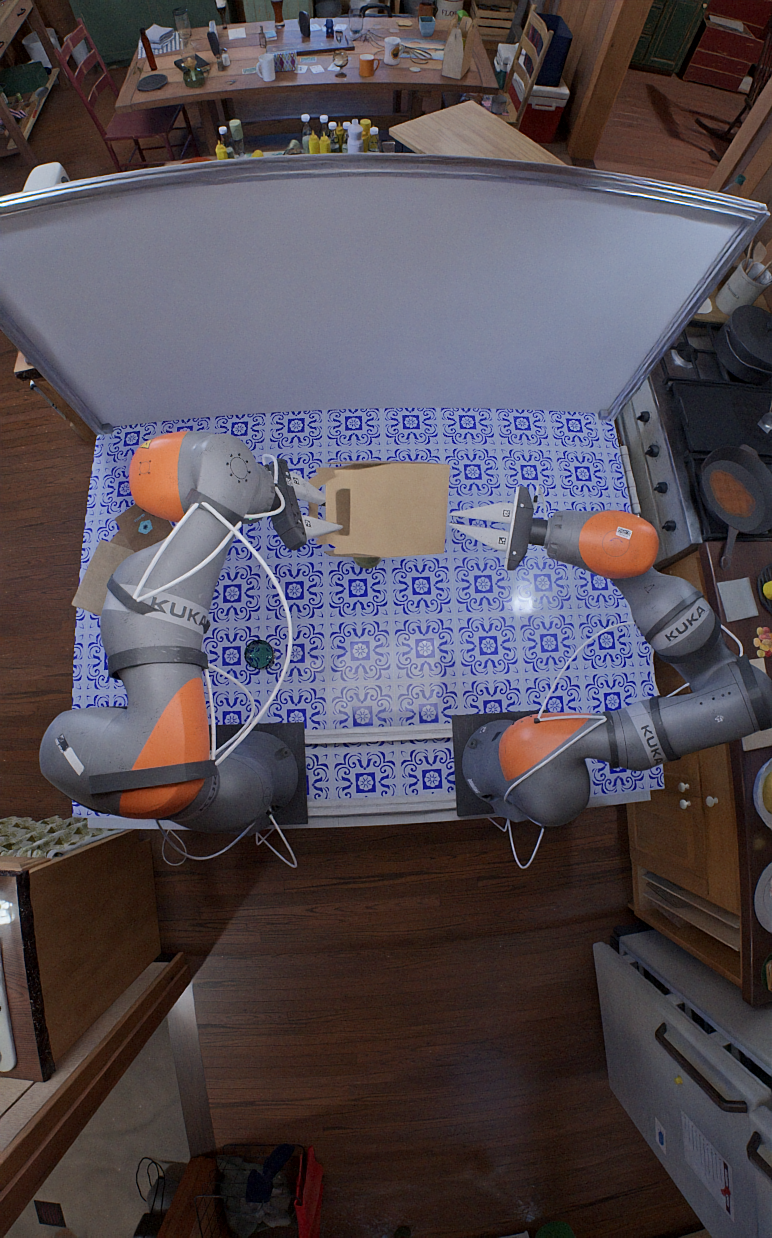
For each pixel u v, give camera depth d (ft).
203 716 1.971
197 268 3.192
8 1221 2.271
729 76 10.368
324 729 4.495
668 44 9.676
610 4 6.584
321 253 3.191
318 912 6.694
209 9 8.667
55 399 5.167
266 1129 6.055
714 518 4.693
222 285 3.385
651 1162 6.162
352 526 3.107
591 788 4.652
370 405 5.143
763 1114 2.831
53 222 2.586
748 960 4.055
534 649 4.849
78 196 2.396
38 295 3.145
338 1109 6.178
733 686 2.704
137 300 3.397
